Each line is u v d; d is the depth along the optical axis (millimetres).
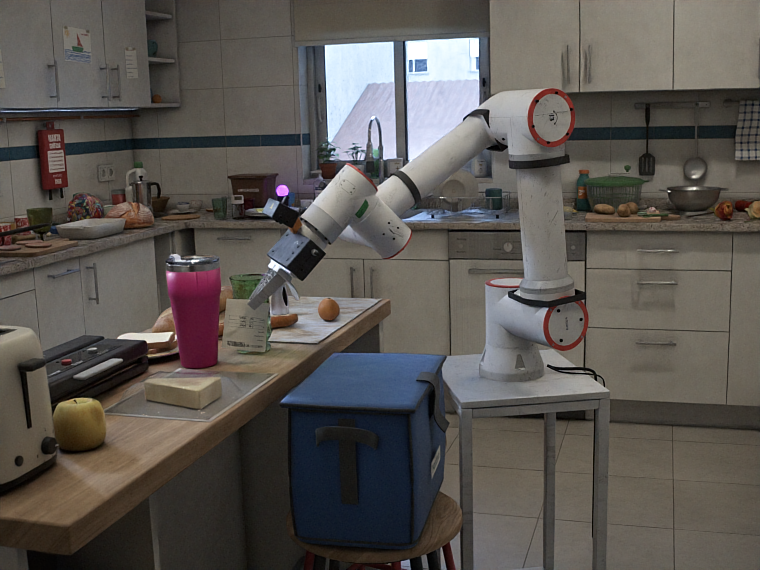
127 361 1715
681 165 4512
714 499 3406
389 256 1882
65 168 4611
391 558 1644
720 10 4041
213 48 5065
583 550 3049
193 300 1767
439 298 4360
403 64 4935
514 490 3556
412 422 1589
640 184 4352
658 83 4166
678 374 4121
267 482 2585
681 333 4086
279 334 2057
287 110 5011
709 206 4263
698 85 4121
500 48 4329
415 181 1983
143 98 4755
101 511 1184
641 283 4053
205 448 1456
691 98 4446
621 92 4529
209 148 5173
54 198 4615
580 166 4645
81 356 1663
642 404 4253
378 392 1644
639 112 4523
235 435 2560
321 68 5089
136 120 5266
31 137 4430
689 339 4081
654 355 4135
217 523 2464
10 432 1211
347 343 2107
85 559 1510
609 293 4142
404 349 4451
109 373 1670
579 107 4596
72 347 1717
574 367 2215
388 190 1969
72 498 1195
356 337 2169
